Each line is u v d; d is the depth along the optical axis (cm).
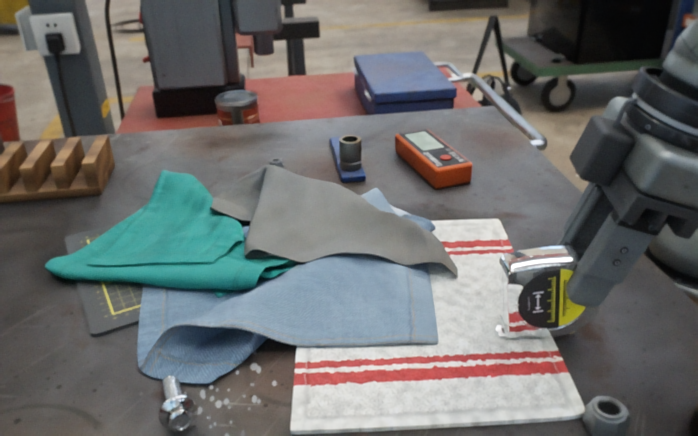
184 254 57.5
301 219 62.1
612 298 53.3
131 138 88.4
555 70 300.5
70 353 49.2
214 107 124.6
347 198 66.0
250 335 48.6
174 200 68.3
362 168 75.7
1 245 63.8
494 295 53.5
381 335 48.7
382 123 90.7
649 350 47.6
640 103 39.1
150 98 135.5
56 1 137.3
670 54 38.5
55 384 46.2
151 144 86.3
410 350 47.7
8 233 65.9
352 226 63.2
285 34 217.7
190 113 124.5
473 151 81.0
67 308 54.3
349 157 73.9
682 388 44.1
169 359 47.4
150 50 117.5
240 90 113.1
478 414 42.0
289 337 48.3
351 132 88.0
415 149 75.7
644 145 38.5
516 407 42.5
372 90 114.2
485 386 44.2
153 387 45.7
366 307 51.9
